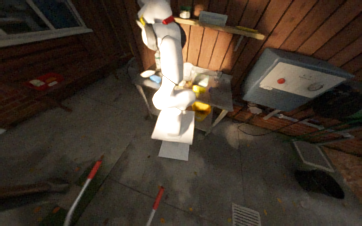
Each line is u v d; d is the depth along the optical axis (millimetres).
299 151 1435
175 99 458
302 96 749
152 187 999
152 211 548
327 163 1352
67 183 914
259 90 826
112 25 1995
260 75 754
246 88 931
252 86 831
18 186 657
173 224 839
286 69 638
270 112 1317
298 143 1535
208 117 1478
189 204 943
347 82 796
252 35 636
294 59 608
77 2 1459
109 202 881
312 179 1045
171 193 985
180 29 394
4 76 1024
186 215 888
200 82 963
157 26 352
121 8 880
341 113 765
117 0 838
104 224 787
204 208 935
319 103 932
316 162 1345
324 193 964
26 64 1153
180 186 1034
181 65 391
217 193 1028
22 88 1156
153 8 350
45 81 1263
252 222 898
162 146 1295
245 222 894
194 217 884
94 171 631
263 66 746
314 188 1029
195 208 928
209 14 645
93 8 1654
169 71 383
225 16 628
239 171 1201
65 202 839
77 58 1613
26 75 1167
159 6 342
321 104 914
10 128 1190
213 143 1421
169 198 956
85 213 814
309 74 617
